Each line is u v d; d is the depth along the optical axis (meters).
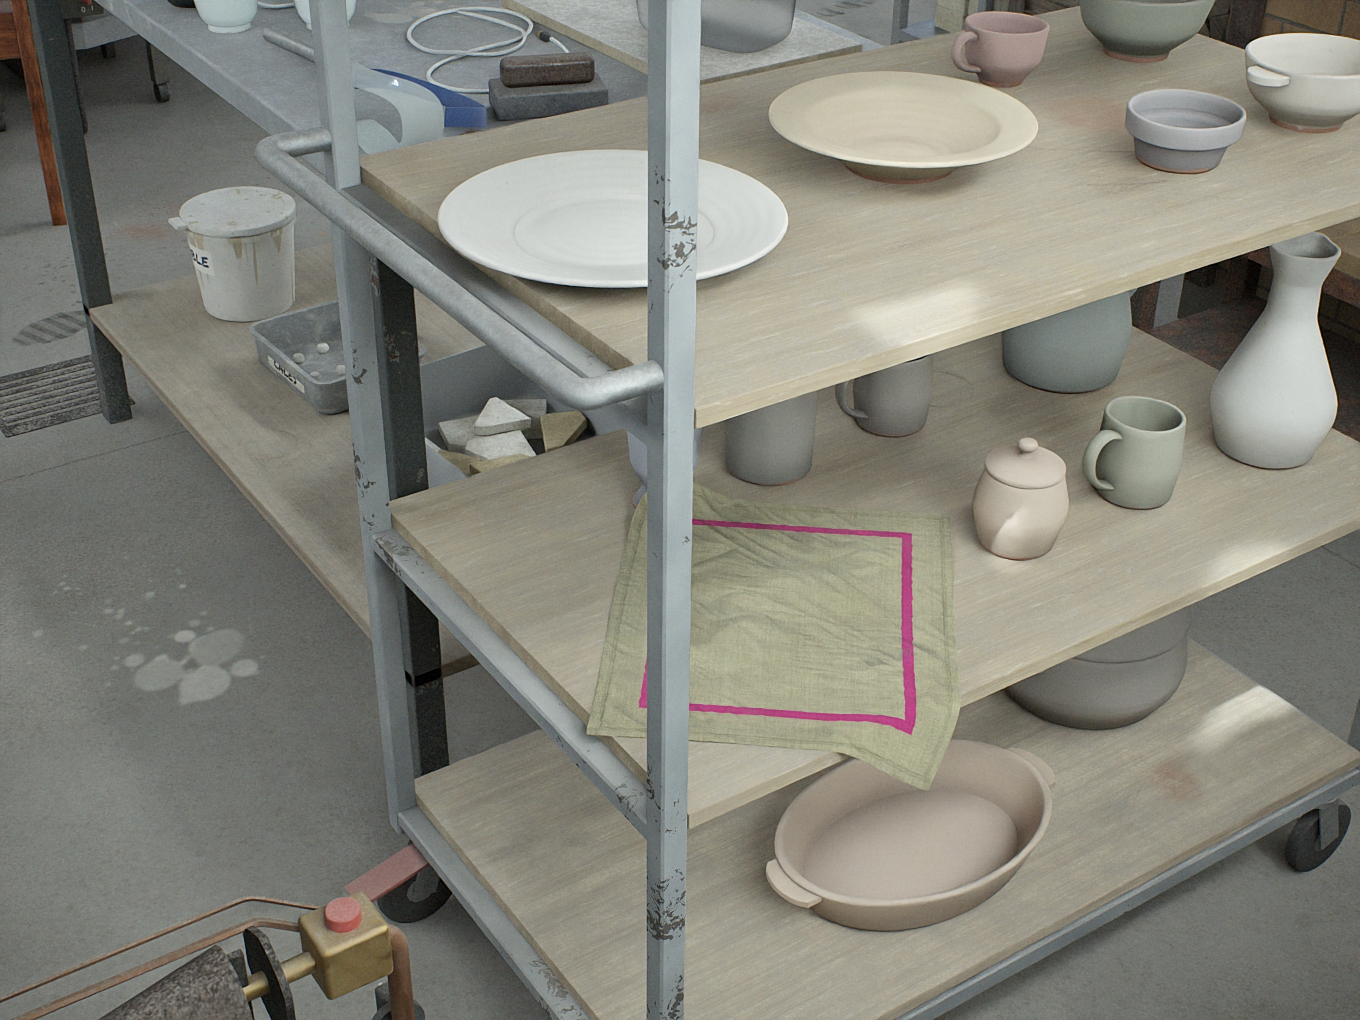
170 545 2.750
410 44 2.104
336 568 2.313
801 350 1.312
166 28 2.143
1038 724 2.118
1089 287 1.414
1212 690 2.178
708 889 1.877
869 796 1.979
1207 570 1.737
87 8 4.059
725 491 1.849
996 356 2.117
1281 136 1.706
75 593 2.638
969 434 1.957
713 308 1.370
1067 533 1.790
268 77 1.997
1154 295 3.029
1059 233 1.502
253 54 2.065
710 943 1.812
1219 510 1.831
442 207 1.460
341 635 2.558
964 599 1.689
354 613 2.240
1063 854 1.930
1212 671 2.210
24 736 2.358
